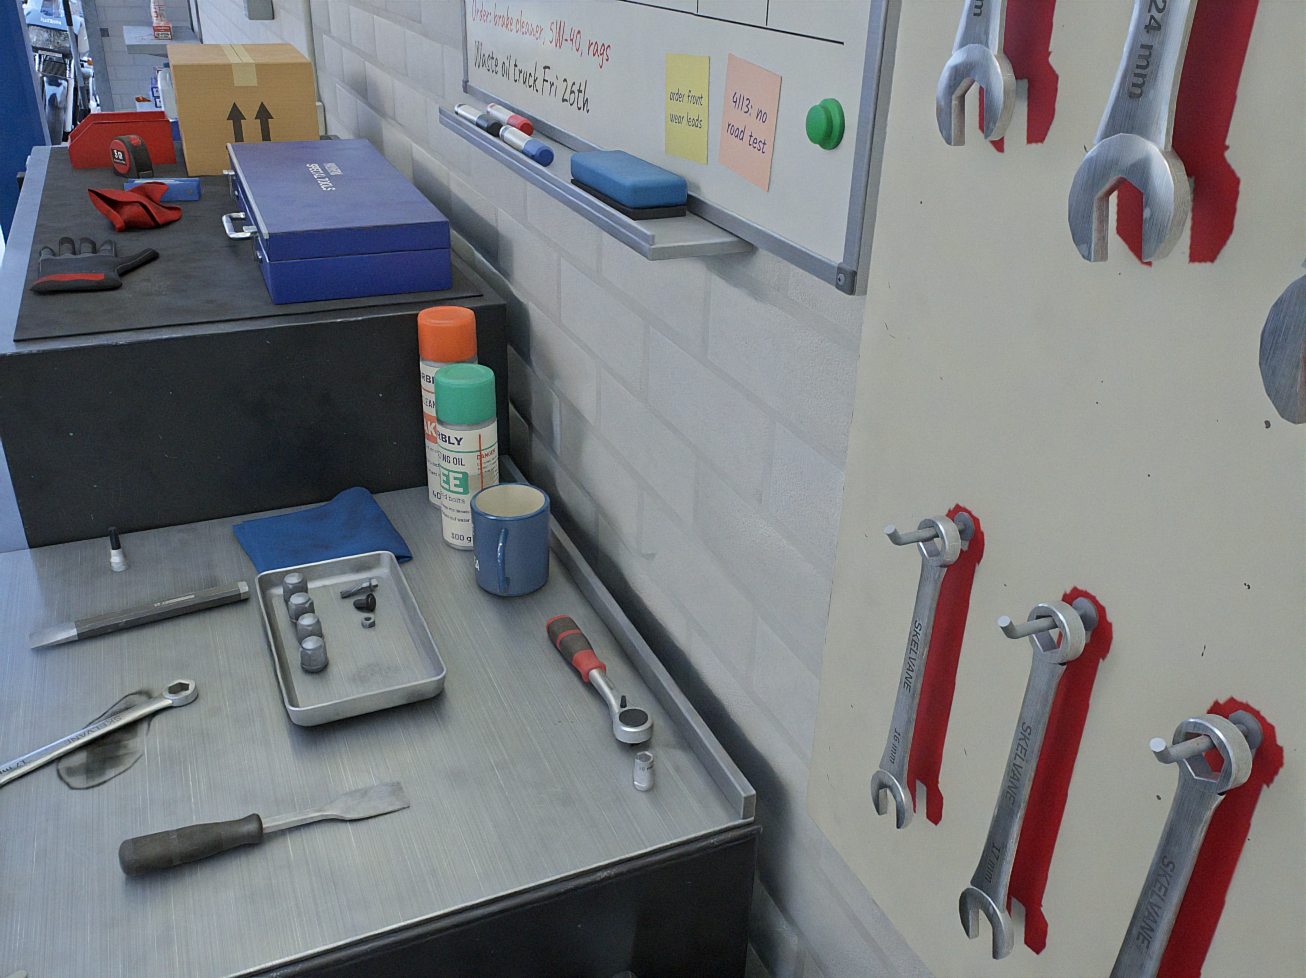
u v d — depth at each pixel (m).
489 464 1.218
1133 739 0.508
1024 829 0.590
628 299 1.067
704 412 0.947
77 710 0.985
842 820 0.773
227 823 0.843
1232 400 0.432
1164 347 0.458
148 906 0.795
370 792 0.899
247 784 0.909
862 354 0.660
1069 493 0.521
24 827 0.859
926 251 0.590
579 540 1.325
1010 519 0.562
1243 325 0.422
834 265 0.699
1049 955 0.588
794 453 0.817
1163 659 0.484
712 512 0.964
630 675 1.055
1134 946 0.495
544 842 0.862
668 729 0.987
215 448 1.269
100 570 1.192
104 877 0.818
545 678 1.047
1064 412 0.516
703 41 0.815
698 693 1.059
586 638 1.071
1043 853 0.579
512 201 1.357
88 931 0.775
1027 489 0.547
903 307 0.616
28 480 1.202
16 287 1.329
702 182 0.852
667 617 1.101
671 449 1.026
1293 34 0.386
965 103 0.544
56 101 7.617
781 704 0.900
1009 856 0.569
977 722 0.614
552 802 0.901
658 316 1.007
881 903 0.741
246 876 0.823
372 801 0.890
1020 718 0.546
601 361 1.162
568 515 1.349
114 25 6.975
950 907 0.667
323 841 0.856
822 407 0.770
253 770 0.924
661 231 0.820
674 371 0.992
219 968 0.751
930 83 0.566
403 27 1.743
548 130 1.146
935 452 0.610
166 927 0.780
